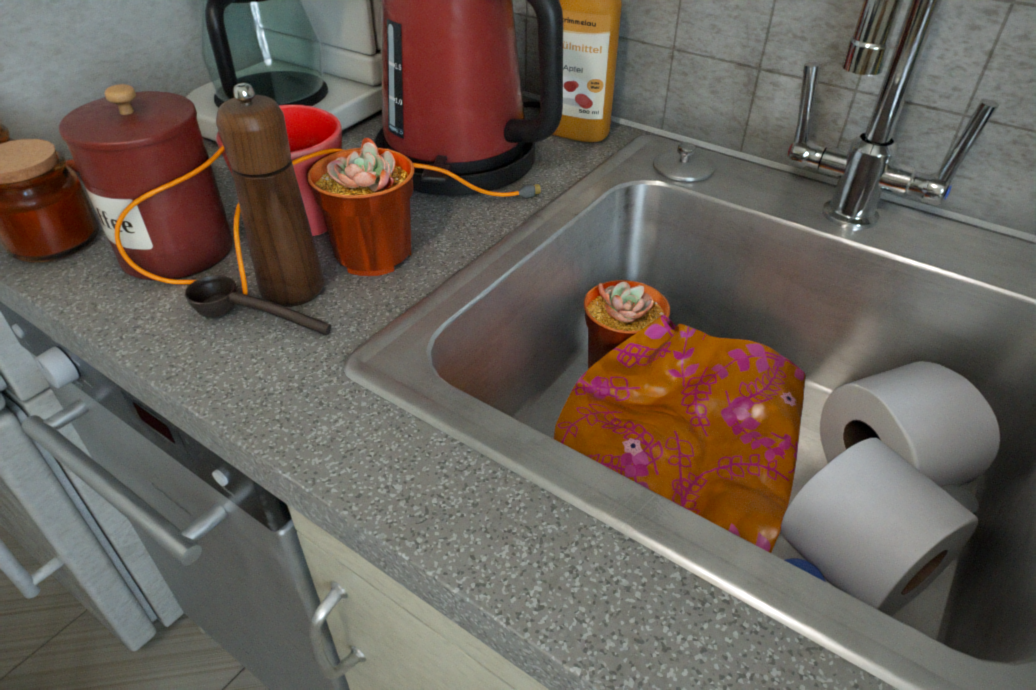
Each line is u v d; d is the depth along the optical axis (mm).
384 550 440
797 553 625
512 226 706
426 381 537
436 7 653
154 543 1045
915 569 517
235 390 531
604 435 691
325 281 635
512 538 437
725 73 782
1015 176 675
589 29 762
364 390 532
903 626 394
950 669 376
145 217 590
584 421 711
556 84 680
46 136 818
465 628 431
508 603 405
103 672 1274
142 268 624
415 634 618
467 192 748
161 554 1060
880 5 436
